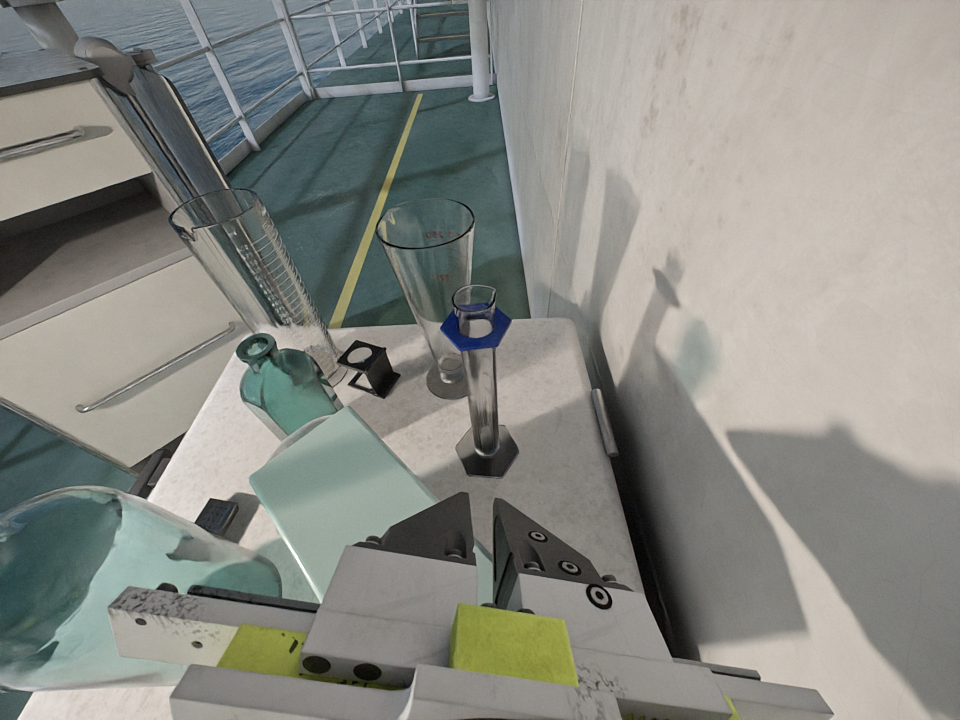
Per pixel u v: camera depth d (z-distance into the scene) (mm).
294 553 174
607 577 126
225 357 870
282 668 87
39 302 617
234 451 402
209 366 853
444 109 3246
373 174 2397
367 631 90
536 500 345
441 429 403
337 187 2300
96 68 517
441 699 72
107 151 573
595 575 126
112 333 689
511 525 153
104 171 581
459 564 114
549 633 89
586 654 96
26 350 615
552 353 465
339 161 2590
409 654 87
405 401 431
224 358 870
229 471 386
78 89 524
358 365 409
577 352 466
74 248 735
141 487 409
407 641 90
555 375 441
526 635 87
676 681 94
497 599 139
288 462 206
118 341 702
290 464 205
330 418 224
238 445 407
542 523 331
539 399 420
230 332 825
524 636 87
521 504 343
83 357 675
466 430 400
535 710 74
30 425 1212
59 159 542
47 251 734
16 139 506
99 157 570
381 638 89
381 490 192
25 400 645
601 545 316
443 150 2595
